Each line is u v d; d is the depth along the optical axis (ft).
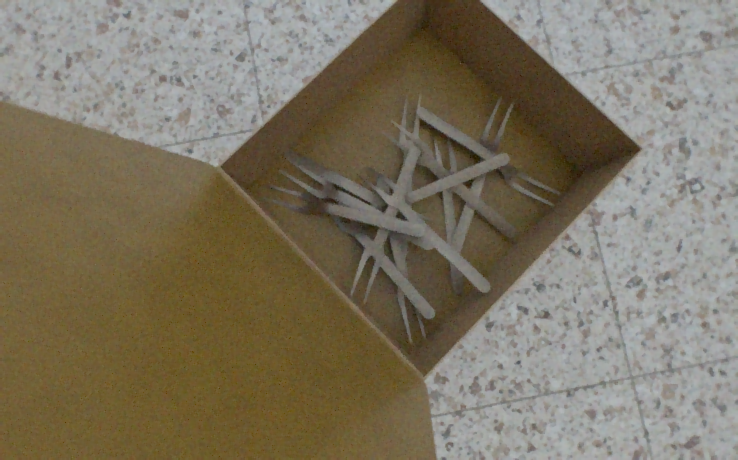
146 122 1.526
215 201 0.923
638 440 1.407
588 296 1.461
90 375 0.327
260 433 0.431
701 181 1.508
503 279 1.244
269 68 1.552
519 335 1.445
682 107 1.539
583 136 1.335
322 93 1.339
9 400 0.266
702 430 1.412
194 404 0.390
